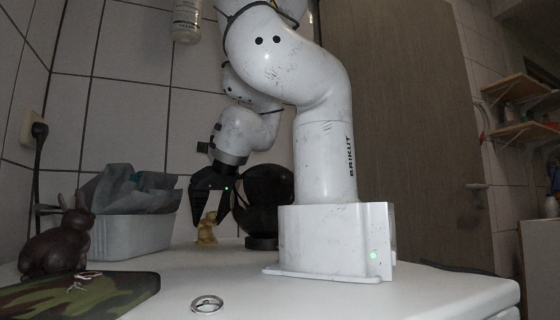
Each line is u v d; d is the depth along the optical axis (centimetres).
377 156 94.2
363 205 25.5
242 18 26.9
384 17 108.7
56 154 58.7
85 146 61.5
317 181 29.8
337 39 97.1
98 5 67.4
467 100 119.5
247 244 47.5
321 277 25.5
